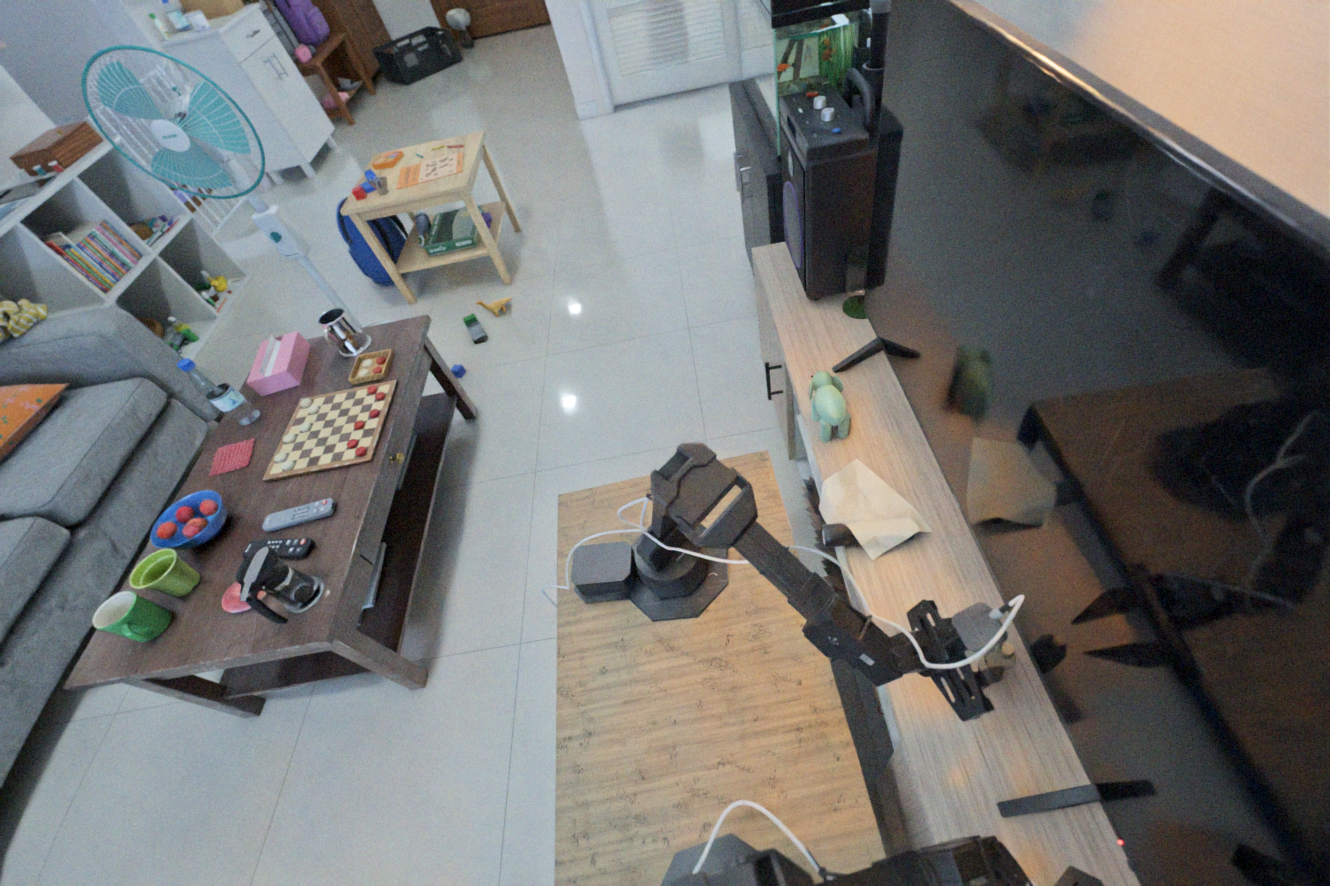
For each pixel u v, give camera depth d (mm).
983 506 872
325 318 1725
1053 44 908
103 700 1633
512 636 1571
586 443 1981
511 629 1585
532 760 1363
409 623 1643
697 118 3576
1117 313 514
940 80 758
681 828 823
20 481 1645
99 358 1873
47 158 2307
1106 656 626
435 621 1635
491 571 1713
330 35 4674
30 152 2283
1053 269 594
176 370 2036
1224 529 443
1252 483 412
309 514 1352
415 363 1712
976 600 935
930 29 760
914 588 964
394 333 1808
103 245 2415
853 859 772
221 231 3570
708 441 1906
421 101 4603
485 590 1675
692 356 2181
